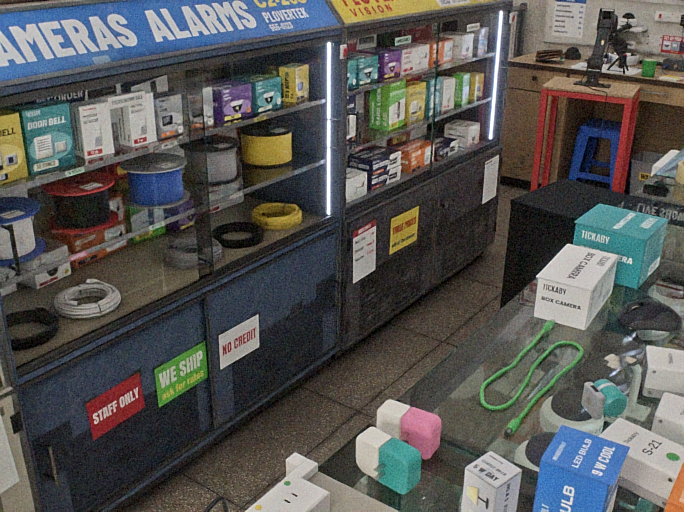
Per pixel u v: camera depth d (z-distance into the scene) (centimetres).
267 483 229.5
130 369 204.4
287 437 250.4
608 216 146.2
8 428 171.5
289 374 265.6
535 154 417.4
